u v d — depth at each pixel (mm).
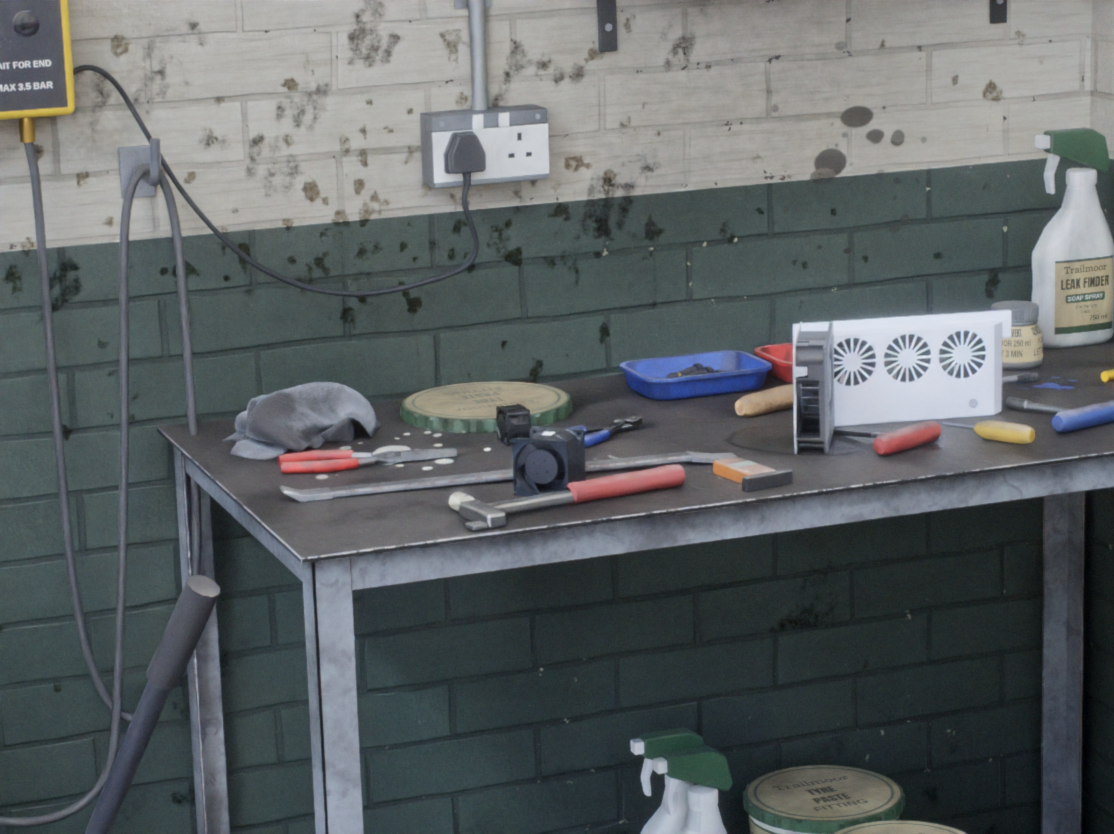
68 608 3391
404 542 2843
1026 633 3883
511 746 3638
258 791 3526
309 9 3346
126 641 3425
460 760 3617
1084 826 3971
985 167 3712
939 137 3679
